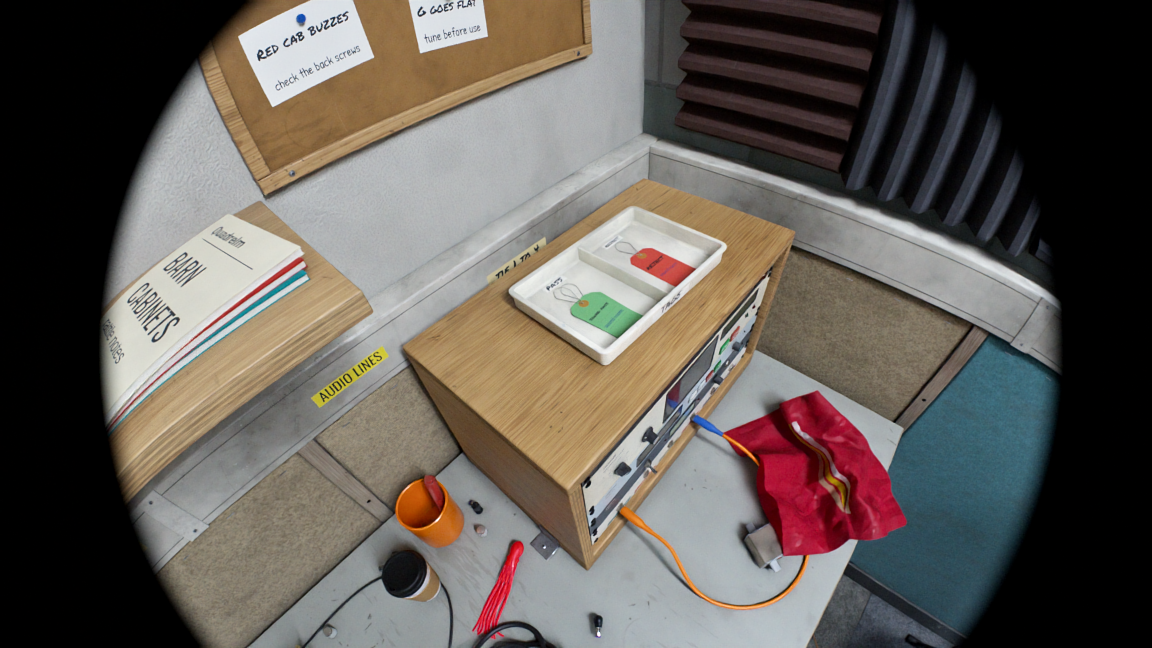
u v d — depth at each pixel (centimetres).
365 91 42.0
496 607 61.5
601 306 55.3
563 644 57.9
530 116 61.9
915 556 97.0
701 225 66.9
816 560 62.3
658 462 71.0
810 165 66.5
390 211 52.5
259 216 37.4
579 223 69.8
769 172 70.7
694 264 60.0
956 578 90.1
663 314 54.4
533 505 59.5
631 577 63.4
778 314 85.0
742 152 73.4
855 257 65.8
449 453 79.5
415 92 46.2
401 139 48.9
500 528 69.9
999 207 46.4
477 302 58.6
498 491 74.3
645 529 61.5
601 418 44.8
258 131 36.1
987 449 67.5
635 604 60.8
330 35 36.5
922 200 53.8
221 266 28.8
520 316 56.1
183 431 22.4
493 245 62.2
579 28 58.9
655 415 55.5
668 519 68.9
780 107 60.6
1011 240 47.7
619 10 64.0
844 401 80.8
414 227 56.3
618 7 63.5
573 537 53.6
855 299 71.1
